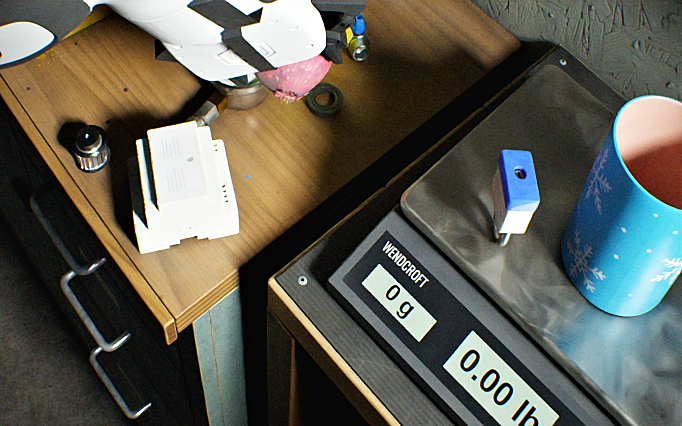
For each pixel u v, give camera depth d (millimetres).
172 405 982
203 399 797
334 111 767
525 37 850
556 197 623
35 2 330
